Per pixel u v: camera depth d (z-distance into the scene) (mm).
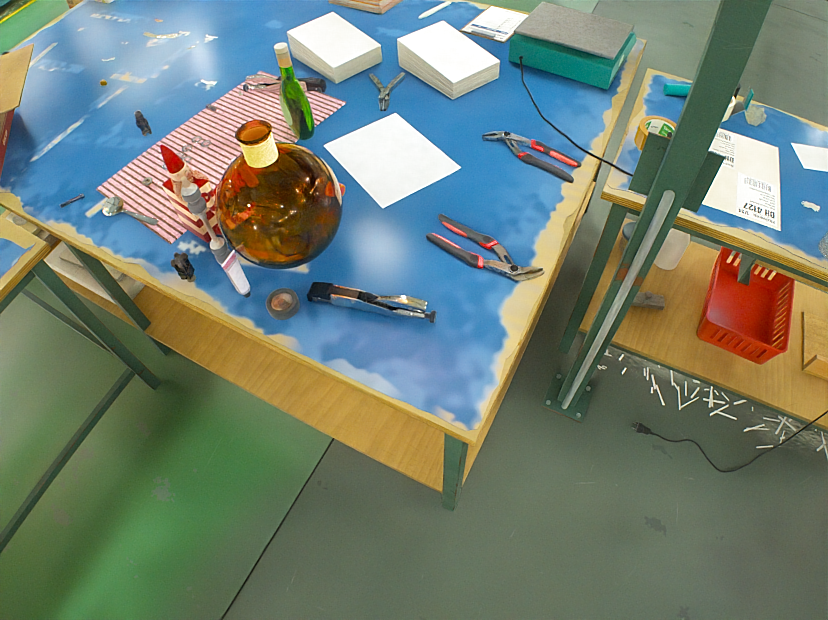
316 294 942
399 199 1112
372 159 1195
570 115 1250
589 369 1387
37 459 1609
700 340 1502
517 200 1088
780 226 1002
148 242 1099
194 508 1497
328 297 939
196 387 1737
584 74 1301
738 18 570
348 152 1217
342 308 959
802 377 1396
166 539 1445
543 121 1240
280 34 1609
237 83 1449
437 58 1319
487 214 1070
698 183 856
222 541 1436
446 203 1096
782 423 1494
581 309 1490
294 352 914
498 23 1544
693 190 873
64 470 1583
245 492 1519
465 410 828
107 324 1920
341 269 1013
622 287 1055
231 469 1563
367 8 1649
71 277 1794
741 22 571
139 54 1641
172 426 1658
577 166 1129
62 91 1559
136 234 1117
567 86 1325
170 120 1370
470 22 1557
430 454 1373
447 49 1340
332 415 1458
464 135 1225
